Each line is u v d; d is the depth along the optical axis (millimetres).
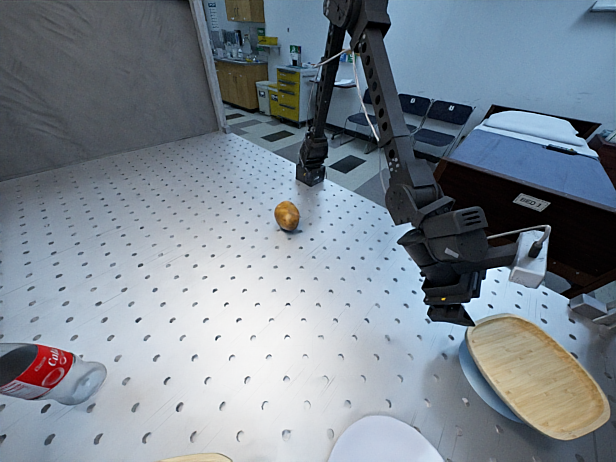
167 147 1049
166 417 321
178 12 876
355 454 296
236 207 716
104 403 329
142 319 427
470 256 266
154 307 447
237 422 321
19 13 631
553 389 321
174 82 986
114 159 929
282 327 429
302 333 423
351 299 483
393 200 356
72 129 828
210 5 4451
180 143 1094
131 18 795
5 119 707
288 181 861
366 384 365
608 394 370
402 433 310
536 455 310
